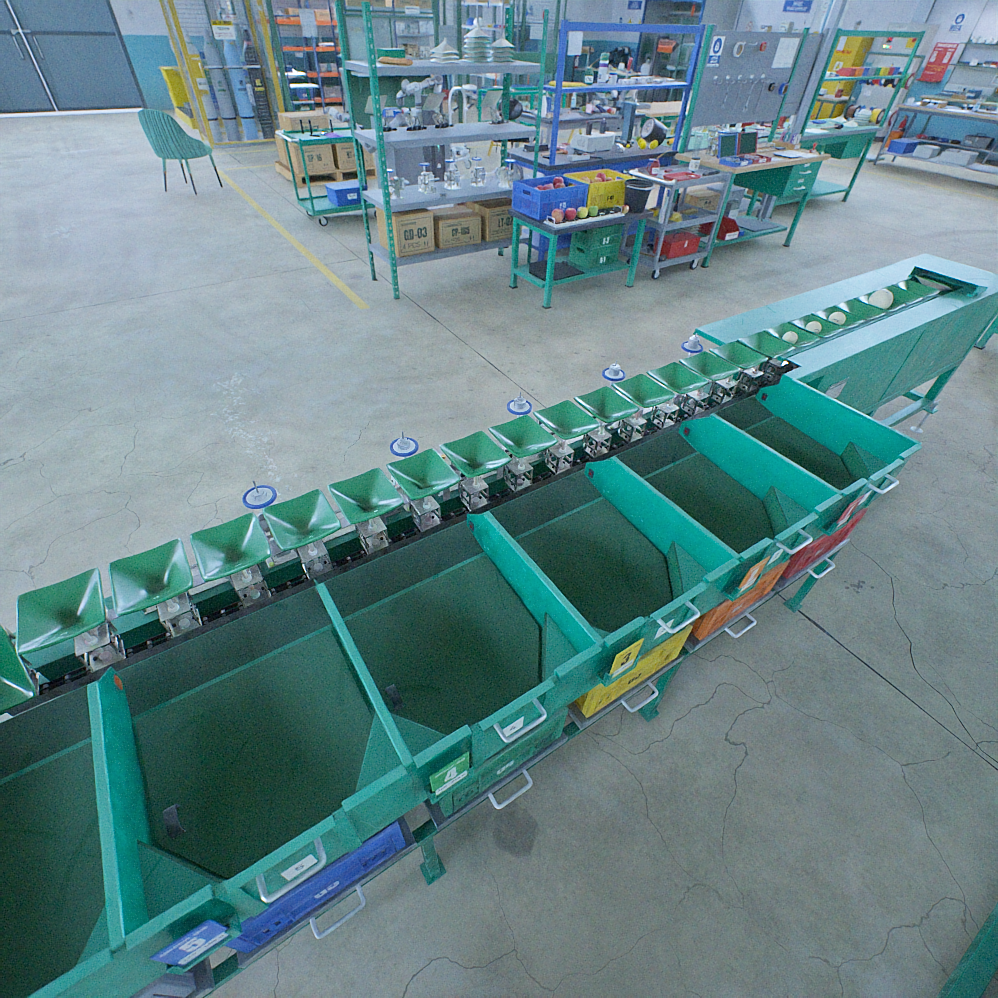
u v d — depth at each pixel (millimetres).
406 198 4027
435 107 3975
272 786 983
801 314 2237
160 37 10481
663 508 1375
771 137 5385
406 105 9534
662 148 5047
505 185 4393
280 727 1057
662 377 1831
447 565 1369
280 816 951
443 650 1195
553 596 1132
